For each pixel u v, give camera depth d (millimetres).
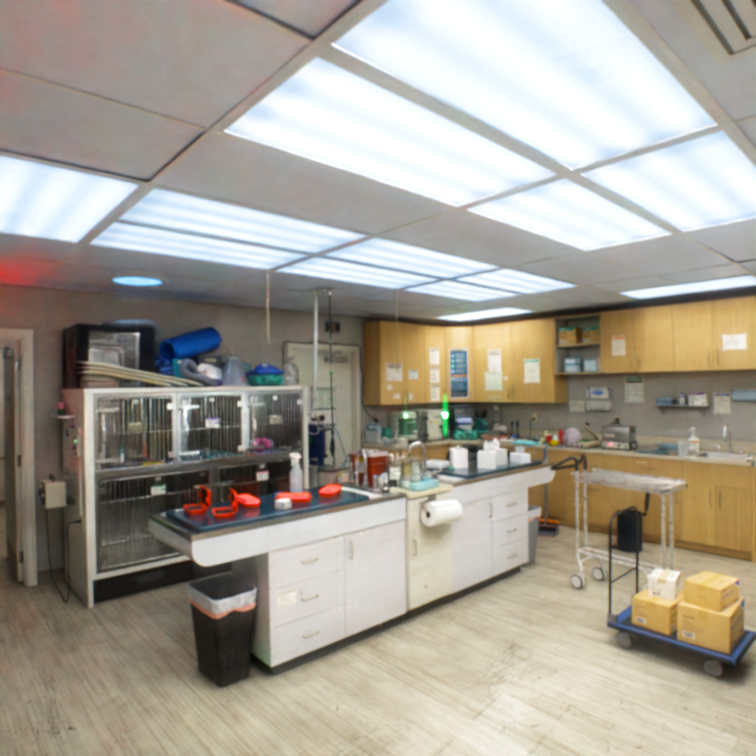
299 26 1298
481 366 7282
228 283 4539
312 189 2389
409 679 2936
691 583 2964
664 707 2585
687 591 2982
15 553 4510
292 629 3023
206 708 2669
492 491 4286
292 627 3024
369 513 3413
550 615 3722
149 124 1777
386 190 2416
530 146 1962
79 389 4037
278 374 5118
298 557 3063
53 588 4297
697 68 1445
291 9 1235
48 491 4058
